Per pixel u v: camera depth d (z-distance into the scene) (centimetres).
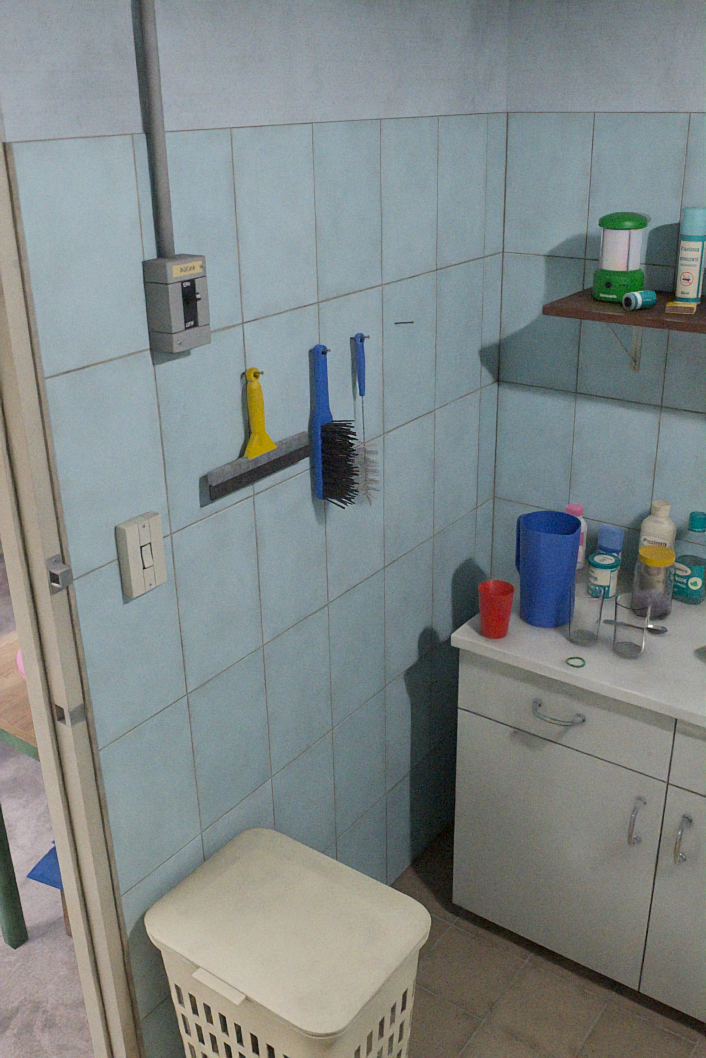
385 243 190.7
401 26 180.9
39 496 138.5
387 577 218.7
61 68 126.1
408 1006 173.4
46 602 145.1
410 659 235.6
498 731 214.1
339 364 187.3
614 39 199.2
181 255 146.4
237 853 183.1
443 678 252.1
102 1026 180.9
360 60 173.7
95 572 149.2
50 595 144.0
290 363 175.5
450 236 209.0
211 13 144.1
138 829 169.8
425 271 204.2
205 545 167.9
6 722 192.5
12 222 125.5
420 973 228.3
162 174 139.7
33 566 144.0
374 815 238.3
